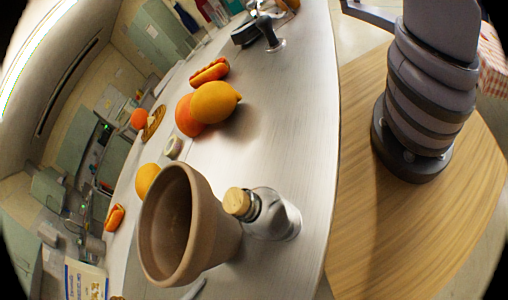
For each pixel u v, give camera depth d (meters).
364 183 0.254
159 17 1.866
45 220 0.597
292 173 0.187
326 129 0.189
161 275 0.105
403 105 0.149
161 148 0.425
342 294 0.181
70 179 2.100
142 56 3.174
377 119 0.247
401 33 0.102
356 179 0.266
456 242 0.083
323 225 0.141
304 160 0.186
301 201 0.165
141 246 0.124
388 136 0.222
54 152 1.669
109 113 2.690
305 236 0.145
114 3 1.452
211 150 0.287
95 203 1.500
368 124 0.296
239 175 0.227
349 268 0.200
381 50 0.353
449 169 0.146
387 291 0.139
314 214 0.152
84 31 1.157
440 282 0.074
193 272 0.091
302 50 0.296
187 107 0.304
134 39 2.172
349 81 0.372
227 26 0.814
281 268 0.140
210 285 0.164
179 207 0.177
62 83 1.259
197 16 2.097
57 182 1.206
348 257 0.210
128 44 2.809
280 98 0.258
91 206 1.246
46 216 0.661
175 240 0.162
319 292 0.701
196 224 0.096
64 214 1.129
